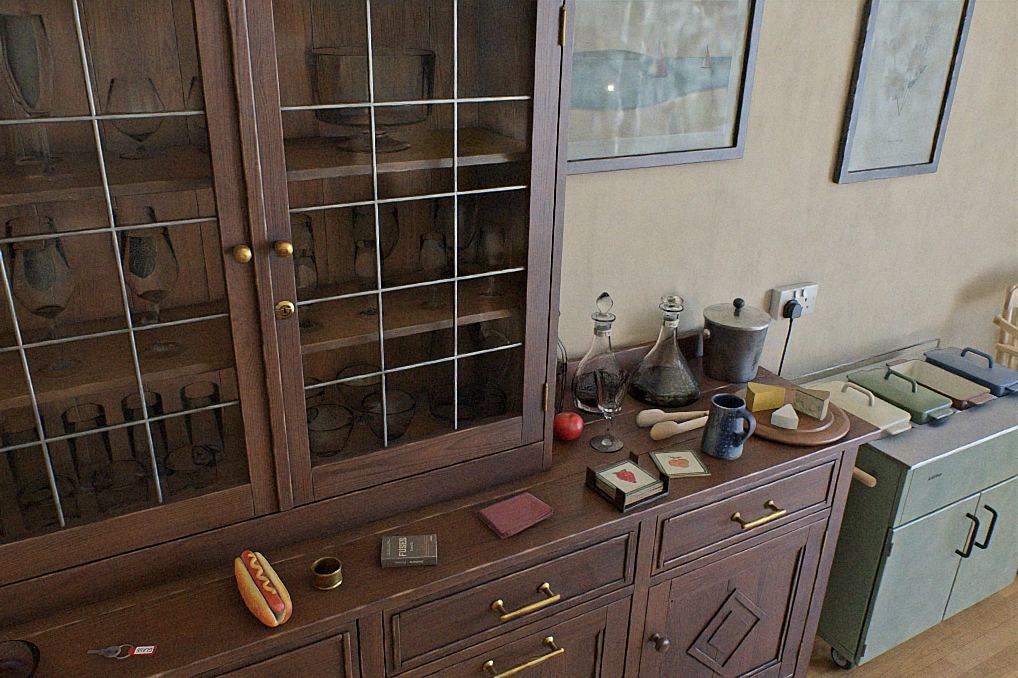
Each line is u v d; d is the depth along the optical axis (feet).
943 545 7.079
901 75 7.032
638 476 5.025
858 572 6.933
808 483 5.803
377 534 4.581
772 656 6.512
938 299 8.638
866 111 6.978
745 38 6.045
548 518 4.758
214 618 3.943
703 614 5.804
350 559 4.376
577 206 5.892
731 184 6.559
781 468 5.388
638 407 6.058
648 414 5.743
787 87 6.477
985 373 7.573
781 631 6.437
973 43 7.406
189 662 3.682
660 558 5.246
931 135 7.530
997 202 8.528
